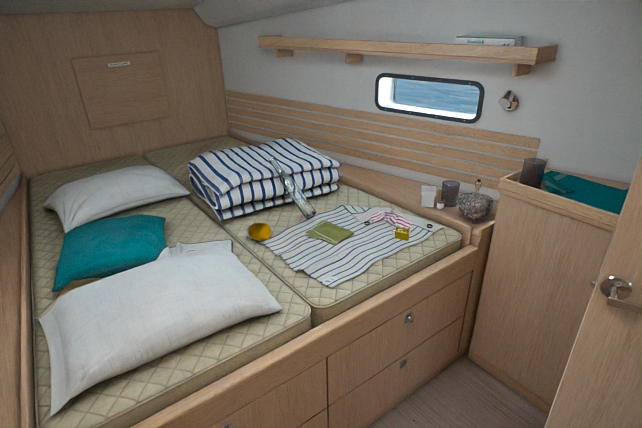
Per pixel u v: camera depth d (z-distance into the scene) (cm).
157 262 129.1
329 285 137.2
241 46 262.1
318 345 127.8
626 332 105.5
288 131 263.2
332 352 133.6
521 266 161.3
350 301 136.7
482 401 180.4
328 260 148.4
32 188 219.3
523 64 161.4
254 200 181.9
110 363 100.6
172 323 108.8
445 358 188.8
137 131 263.2
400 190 207.7
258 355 119.3
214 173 182.8
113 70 241.8
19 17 209.4
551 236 147.9
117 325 105.5
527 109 172.1
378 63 206.9
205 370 109.2
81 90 235.9
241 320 119.1
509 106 167.9
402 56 182.0
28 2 195.0
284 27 235.1
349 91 223.9
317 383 134.9
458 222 170.1
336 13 211.1
